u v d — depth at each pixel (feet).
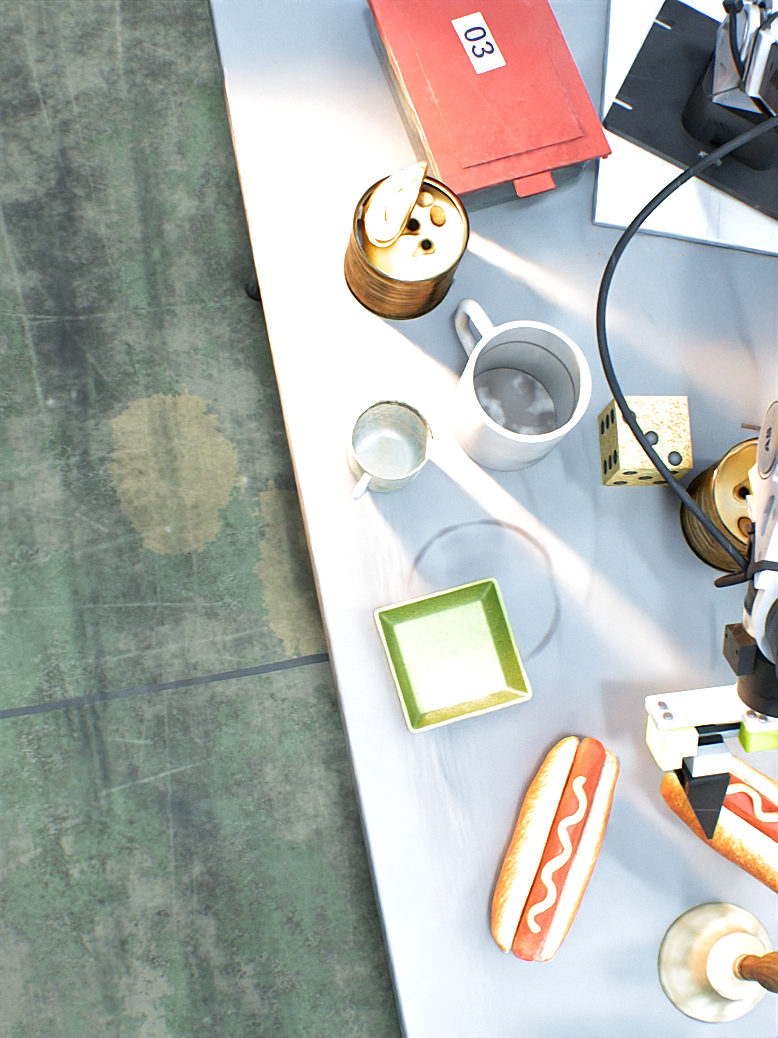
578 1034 3.425
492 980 3.436
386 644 3.503
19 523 6.005
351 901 5.819
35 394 6.113
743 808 3.154
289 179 3.781
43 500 6.031
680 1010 3.446
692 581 3.659
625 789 3.547
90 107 6.378
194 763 5.876
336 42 3.868
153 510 6.058
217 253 6.291
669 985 3.439
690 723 2.999
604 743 3.565
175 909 5.760
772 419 2.793
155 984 5.697
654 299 3.795
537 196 3.825
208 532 6.058
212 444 6.130
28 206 6.268
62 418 6.102
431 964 3.433
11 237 6.236
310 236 3.755
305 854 5.841
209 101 6.425
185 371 6.181
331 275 3.739
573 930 3.473
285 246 3.745
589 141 3.644
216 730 5.908
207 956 5.734
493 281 3.770
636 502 3.687
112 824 5.804
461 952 3.443
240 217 6.331
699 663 3.621
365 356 3.705
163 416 6.137
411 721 3.480
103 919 5.730
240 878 5.803
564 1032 3.424
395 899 3.456
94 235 6.265
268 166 3.783
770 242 3.820
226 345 6.216
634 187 3.819
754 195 3.811
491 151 3.612
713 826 3.134
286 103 3.822
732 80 3.516
